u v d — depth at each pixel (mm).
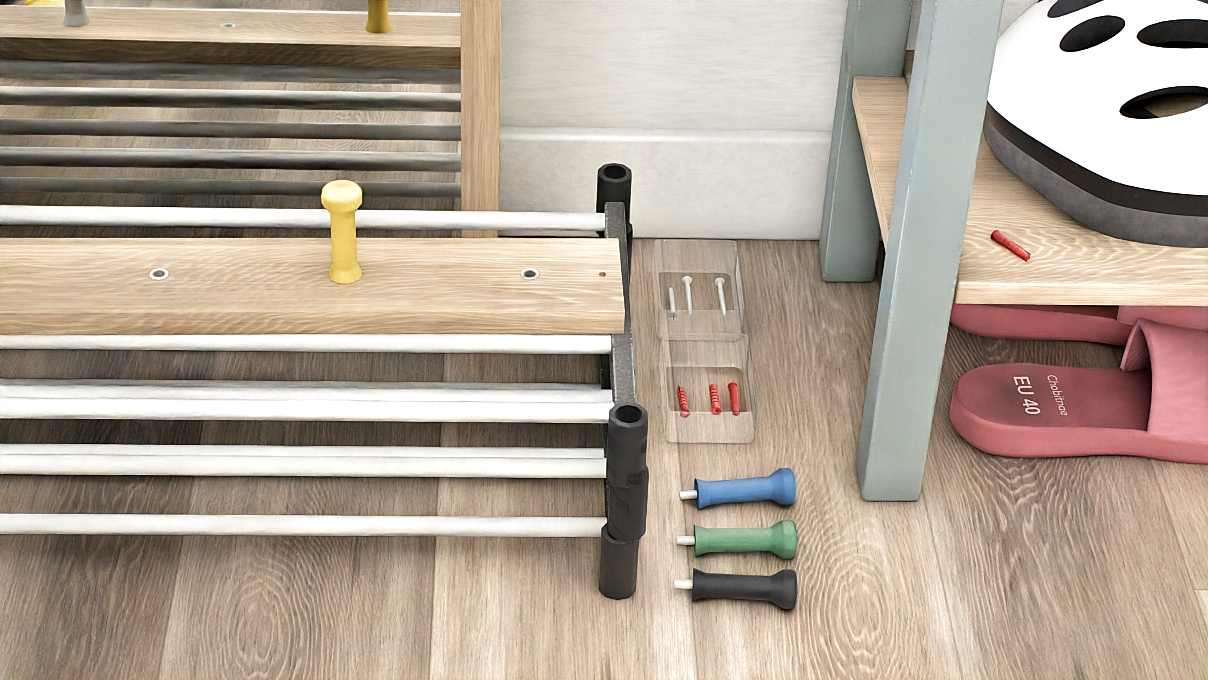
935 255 1358
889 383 1422
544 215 1509
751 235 1718
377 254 1435
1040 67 1398
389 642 1370
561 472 1384
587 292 1411
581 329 1404
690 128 1673
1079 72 1384
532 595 1407
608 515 1378
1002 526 1475
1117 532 1475
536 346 1402
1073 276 1384
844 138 1599
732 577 1399
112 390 1423
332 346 1396
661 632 1386
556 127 1665
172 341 1390
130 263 1417
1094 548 1461
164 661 1350
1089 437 1520
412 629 1380
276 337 1394
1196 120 1372
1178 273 1391
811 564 1439
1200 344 1523
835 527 1468
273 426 1527
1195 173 1384
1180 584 1438
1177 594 1430
